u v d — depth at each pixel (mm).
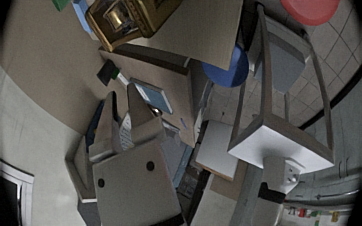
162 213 58
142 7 89
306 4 146
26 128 146
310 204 390
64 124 364
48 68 236
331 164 125
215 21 154
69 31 289
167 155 1160
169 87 398
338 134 291
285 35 414
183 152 1153
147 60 351
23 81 120
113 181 64
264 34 371
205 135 2197
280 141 236
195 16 163
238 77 577
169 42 237
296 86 734
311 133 704
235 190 2269
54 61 259
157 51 368
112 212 54
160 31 223
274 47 436
